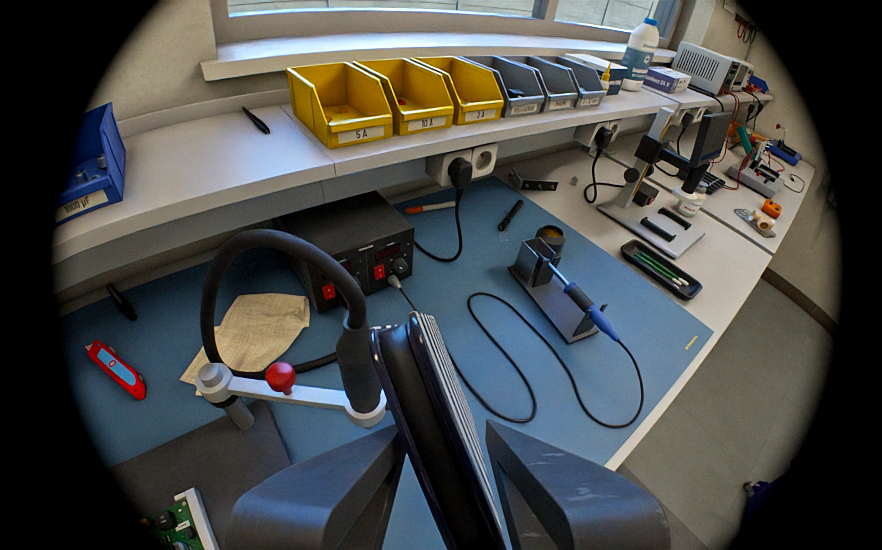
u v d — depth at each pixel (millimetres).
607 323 552
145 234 404
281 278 645
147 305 559
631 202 988
